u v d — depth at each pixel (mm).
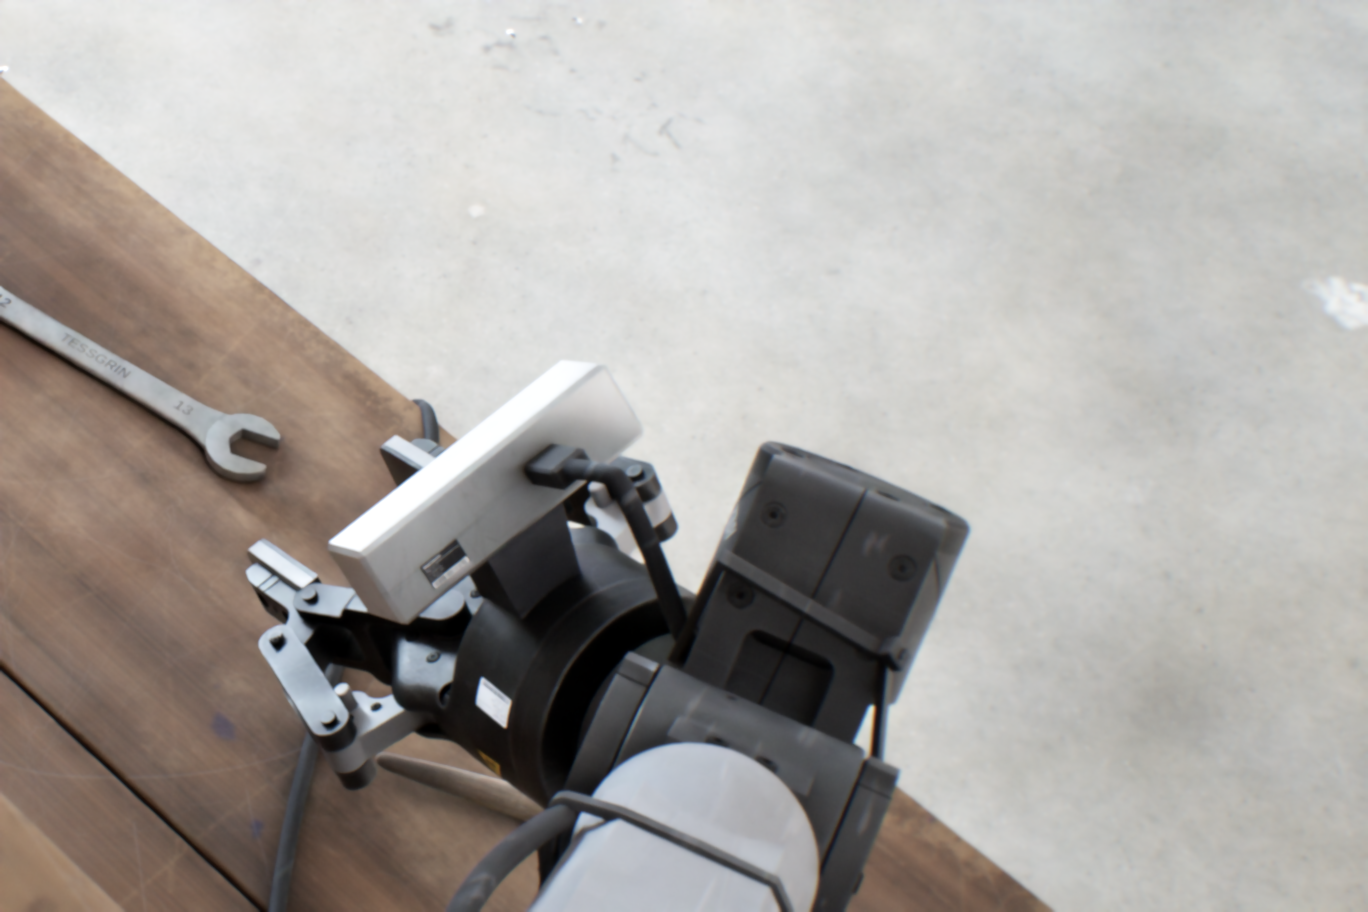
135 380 1036
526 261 2146
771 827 599
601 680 757
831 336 2116
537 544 757
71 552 989
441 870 915
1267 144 2286
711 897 551
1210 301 2166
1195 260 2194
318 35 2298
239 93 2247
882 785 639
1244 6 2397
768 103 2279
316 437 1031
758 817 599
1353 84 2341
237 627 973
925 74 2315
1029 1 2383
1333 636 1961
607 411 755
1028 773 1869
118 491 1008
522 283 2131
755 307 2130
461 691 780
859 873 625
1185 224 2219
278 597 869
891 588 678
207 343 1057
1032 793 1859
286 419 1035
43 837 208
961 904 919
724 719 642
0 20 2284
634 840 567
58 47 2268
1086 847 1834
